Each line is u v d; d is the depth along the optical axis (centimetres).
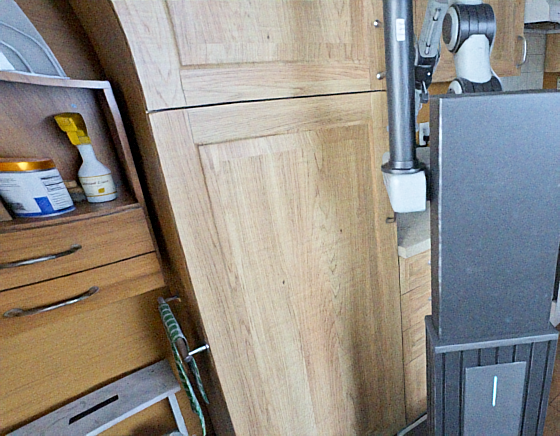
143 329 136.1
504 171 68.8
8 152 104.5
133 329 133.9
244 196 87.7
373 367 132.0
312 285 106.4
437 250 74.4
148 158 87.0
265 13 80.3
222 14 75.1
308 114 92.5
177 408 131.5
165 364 135.8
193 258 83.7
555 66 249.7
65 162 109.8
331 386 121.2
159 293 136.7
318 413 120.6
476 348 80.6
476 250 74.0
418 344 146.3
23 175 88.5
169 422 151.2
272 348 103.2
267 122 86.6
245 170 86.3
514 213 72.1
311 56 90.1
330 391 121.5
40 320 92.4
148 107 71.1
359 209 110.1
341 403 126.2
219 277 88.6
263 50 82.4
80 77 108.9
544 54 251.9
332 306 113.0
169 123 74.1
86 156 98.4
